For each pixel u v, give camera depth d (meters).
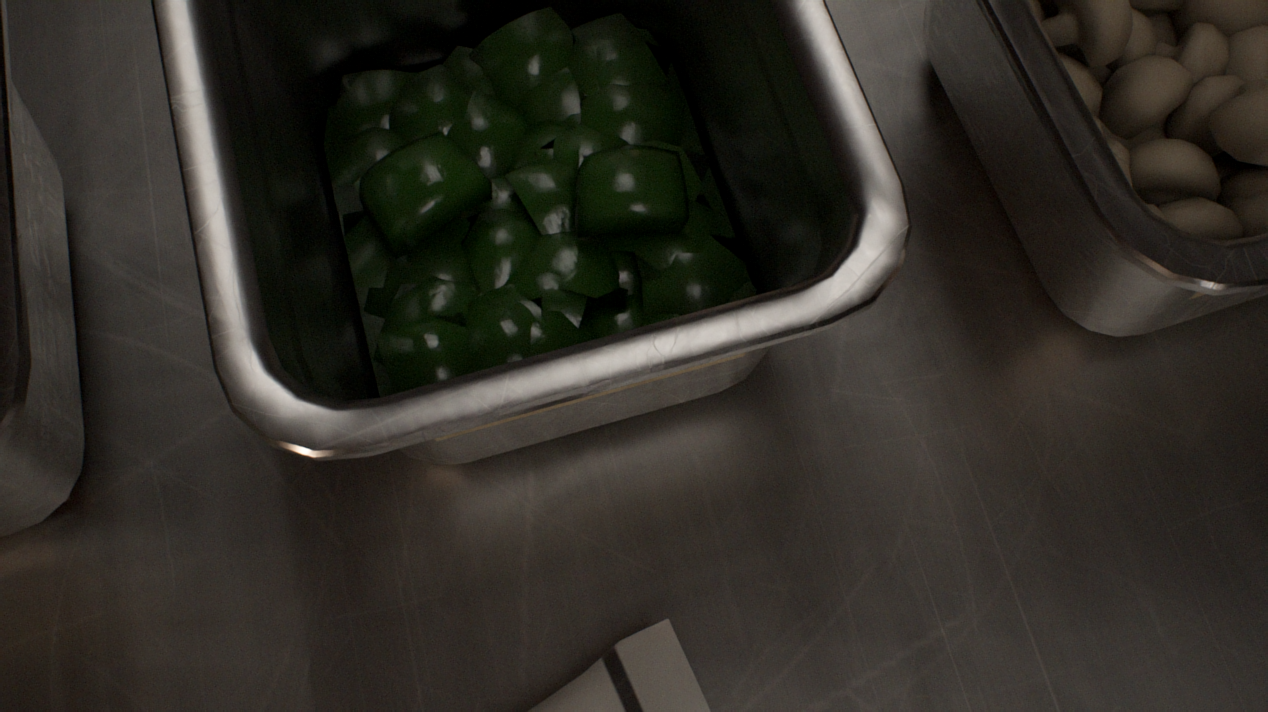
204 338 0.386
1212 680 0.344
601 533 0.361
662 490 0.366
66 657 0.349
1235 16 0.388
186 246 0.398
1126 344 0.383
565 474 0.368
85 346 0.385
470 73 0.385
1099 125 0.373
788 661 0.347
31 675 0.347
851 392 0.377
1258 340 0.383
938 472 0.367
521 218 0.367
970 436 0.372
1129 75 0.382
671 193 0.353
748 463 0.369
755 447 0.371
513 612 0.353
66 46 0.428
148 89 0.421
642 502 0.365
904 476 0.367
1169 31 0.404
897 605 0.353
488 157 0.376
